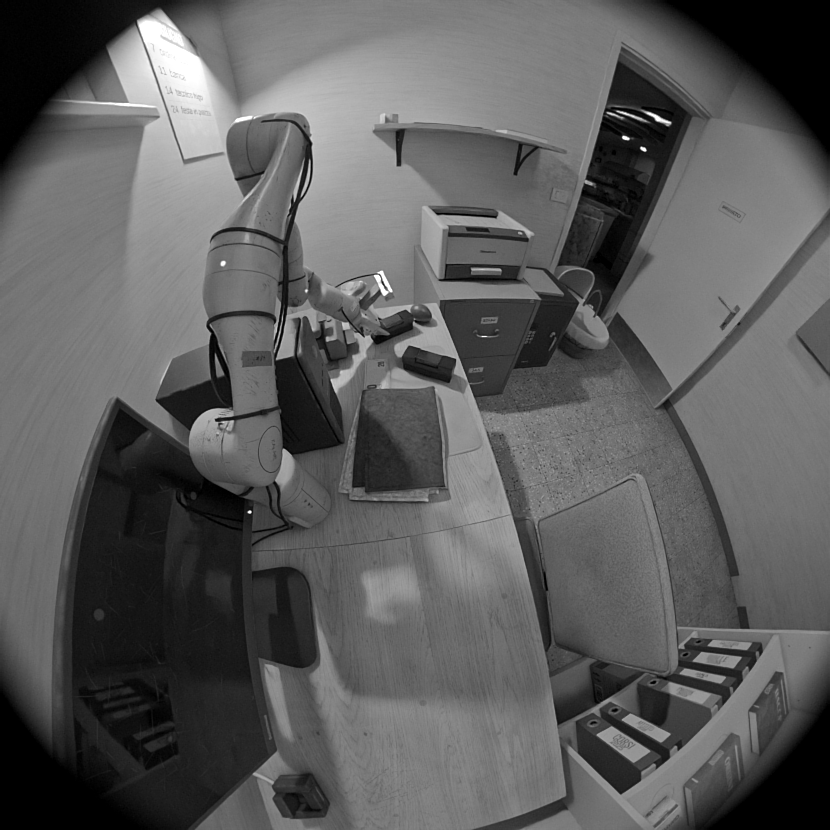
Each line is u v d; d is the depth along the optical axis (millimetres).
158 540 187
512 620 403
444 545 483
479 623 404
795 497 487
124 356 287
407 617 411
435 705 316
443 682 342
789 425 547
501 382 1492
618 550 404
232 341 208
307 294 477
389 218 1093
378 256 1281
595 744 288
